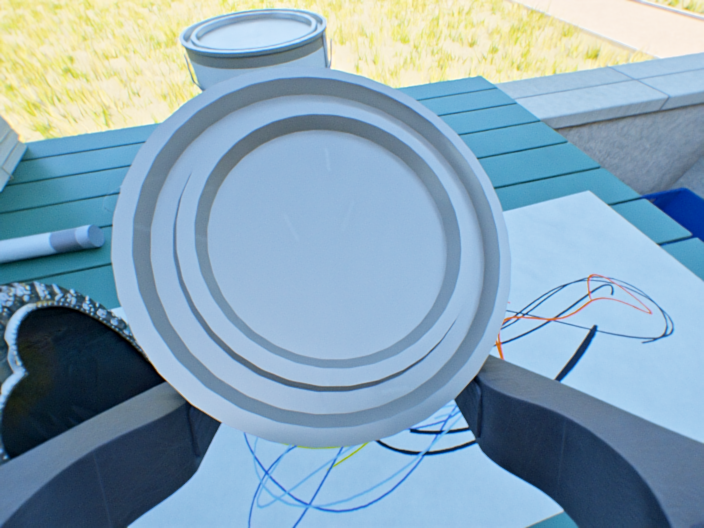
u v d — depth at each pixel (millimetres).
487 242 98
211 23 369
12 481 54
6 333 150
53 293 184
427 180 100
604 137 880
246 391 71
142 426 68
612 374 240
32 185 432
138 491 69
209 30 367
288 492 201
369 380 75
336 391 76
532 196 377
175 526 192
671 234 330
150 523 194
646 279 294
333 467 209
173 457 74
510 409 73
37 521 52
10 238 365
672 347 252
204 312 70
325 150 95
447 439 217
